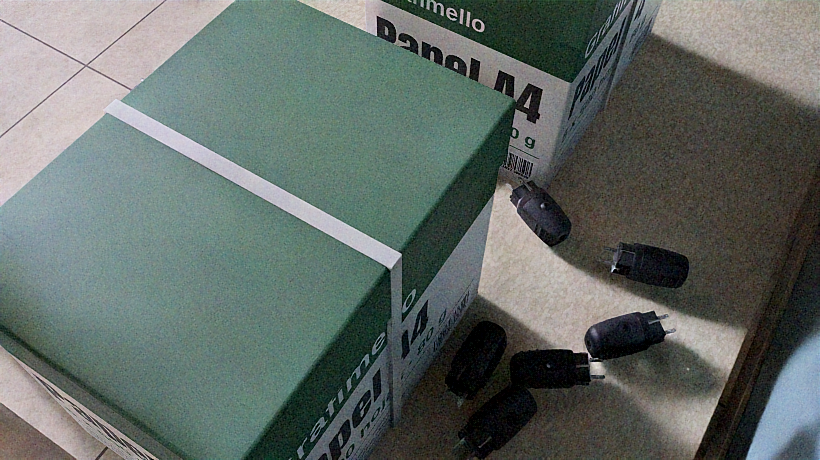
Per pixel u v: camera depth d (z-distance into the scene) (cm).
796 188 85.1
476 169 52.9
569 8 63.1
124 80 116.7
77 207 48.1
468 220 59.2
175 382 41.9
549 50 68.0
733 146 88.2
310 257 46.4
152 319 43.9
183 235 47.1
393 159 50.7
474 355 69.2
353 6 100.0
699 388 71.9
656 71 94.6
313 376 42.8
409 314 56.7
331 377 45.8
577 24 63.8
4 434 5.5
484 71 74.4
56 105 113.6
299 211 48.2
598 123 89.7
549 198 79.4
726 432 81.3
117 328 43.6
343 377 48.0
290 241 47.0
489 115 52.9
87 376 41.9
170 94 53.5
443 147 51.3
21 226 47.2
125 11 125.1
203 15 124.9
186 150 50.7
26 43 120.7
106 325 43.7
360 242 47.0
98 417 52.1
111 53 119.8
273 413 41.0
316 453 52.0
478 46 72.4
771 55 96.6
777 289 95.9
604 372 72.6
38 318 43.8
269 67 55.1
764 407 73.8
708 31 98.8
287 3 58.9
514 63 71.5
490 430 65.6
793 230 103.8
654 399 71.2
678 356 73.6
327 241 47.1
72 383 42.6
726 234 81.5
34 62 118.4
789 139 89.0
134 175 49.5
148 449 46.0
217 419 40.8
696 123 90.0
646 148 87.8
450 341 74.1
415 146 51.3
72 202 48.3
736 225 82.2
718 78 94.2
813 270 84.3
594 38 69.0
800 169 86.6
